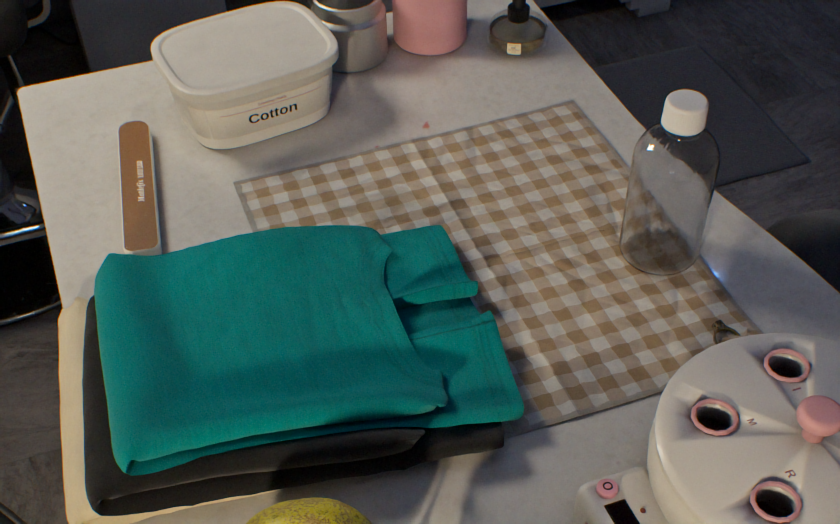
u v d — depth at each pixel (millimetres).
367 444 668
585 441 711
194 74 896
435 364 738
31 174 2085
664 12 2545
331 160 915
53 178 905
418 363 733
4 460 1684
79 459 683
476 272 818
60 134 947
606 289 804
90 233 857
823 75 2360
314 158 918
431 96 977
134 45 2245
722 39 2463
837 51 2423
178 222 865
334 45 919
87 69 2418
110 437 673
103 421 682
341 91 985
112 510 654
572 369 751
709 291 801
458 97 976
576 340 770
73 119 961
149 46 2258
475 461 701
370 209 870
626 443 709
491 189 886
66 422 709
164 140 939
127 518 672
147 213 854
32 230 1664
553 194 880
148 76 1006
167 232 857
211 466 656
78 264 833
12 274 1919
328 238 799
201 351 727
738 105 2281
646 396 735
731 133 2216
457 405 711
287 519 585
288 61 907
